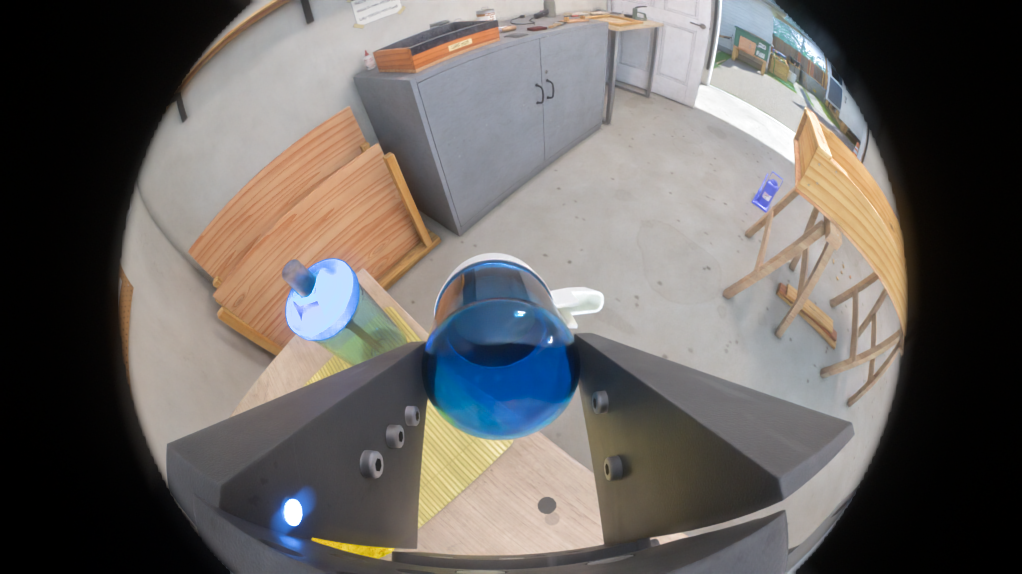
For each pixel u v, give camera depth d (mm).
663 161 1869
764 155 1936
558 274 1461
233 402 677
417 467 82
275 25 569
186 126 509
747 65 3894
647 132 2077
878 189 490
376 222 1318
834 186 537
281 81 819
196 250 793
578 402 1153
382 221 1341
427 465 281
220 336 854
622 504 57
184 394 437
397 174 1163
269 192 1000
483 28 956
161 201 564
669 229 1549
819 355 1056
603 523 69
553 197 1735
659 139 2020
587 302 179
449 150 1217
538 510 253
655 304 1332
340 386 55
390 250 1469
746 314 1247
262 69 695
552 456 281
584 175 1821
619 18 1635
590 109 1846
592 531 236
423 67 906
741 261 1403
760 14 2441
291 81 860
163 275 569
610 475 59
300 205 977
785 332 1163
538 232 1605
